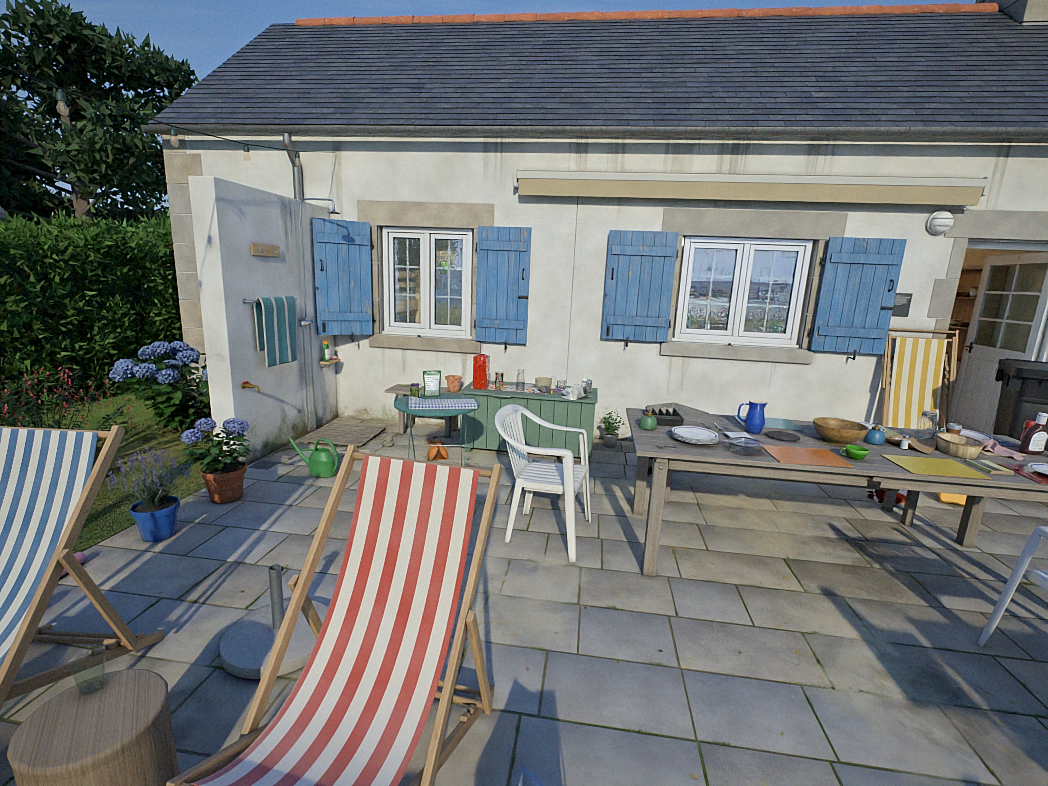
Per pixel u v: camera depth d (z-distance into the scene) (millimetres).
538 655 2178
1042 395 3796
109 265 5922
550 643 2254
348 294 5056
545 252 4905
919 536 3414
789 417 4923
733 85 4825
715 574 2854
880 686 2089
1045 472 2527
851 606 2619
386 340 5283
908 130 4075
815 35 5473
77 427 3483
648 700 1968
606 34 5842
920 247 4457
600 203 4741
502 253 4885
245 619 2211
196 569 2686
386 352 5348
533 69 5339
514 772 1657
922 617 2552
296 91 5309
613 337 4910
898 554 3164
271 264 4259
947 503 3989
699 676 2101
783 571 2915
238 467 3521
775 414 4935
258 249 4056
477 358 4553
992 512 3854
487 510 1568
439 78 5321
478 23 6315
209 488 3396
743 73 4987
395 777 1256
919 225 4421
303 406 4894
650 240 4676
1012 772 1734
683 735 1821
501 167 4794
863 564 3028
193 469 3997
